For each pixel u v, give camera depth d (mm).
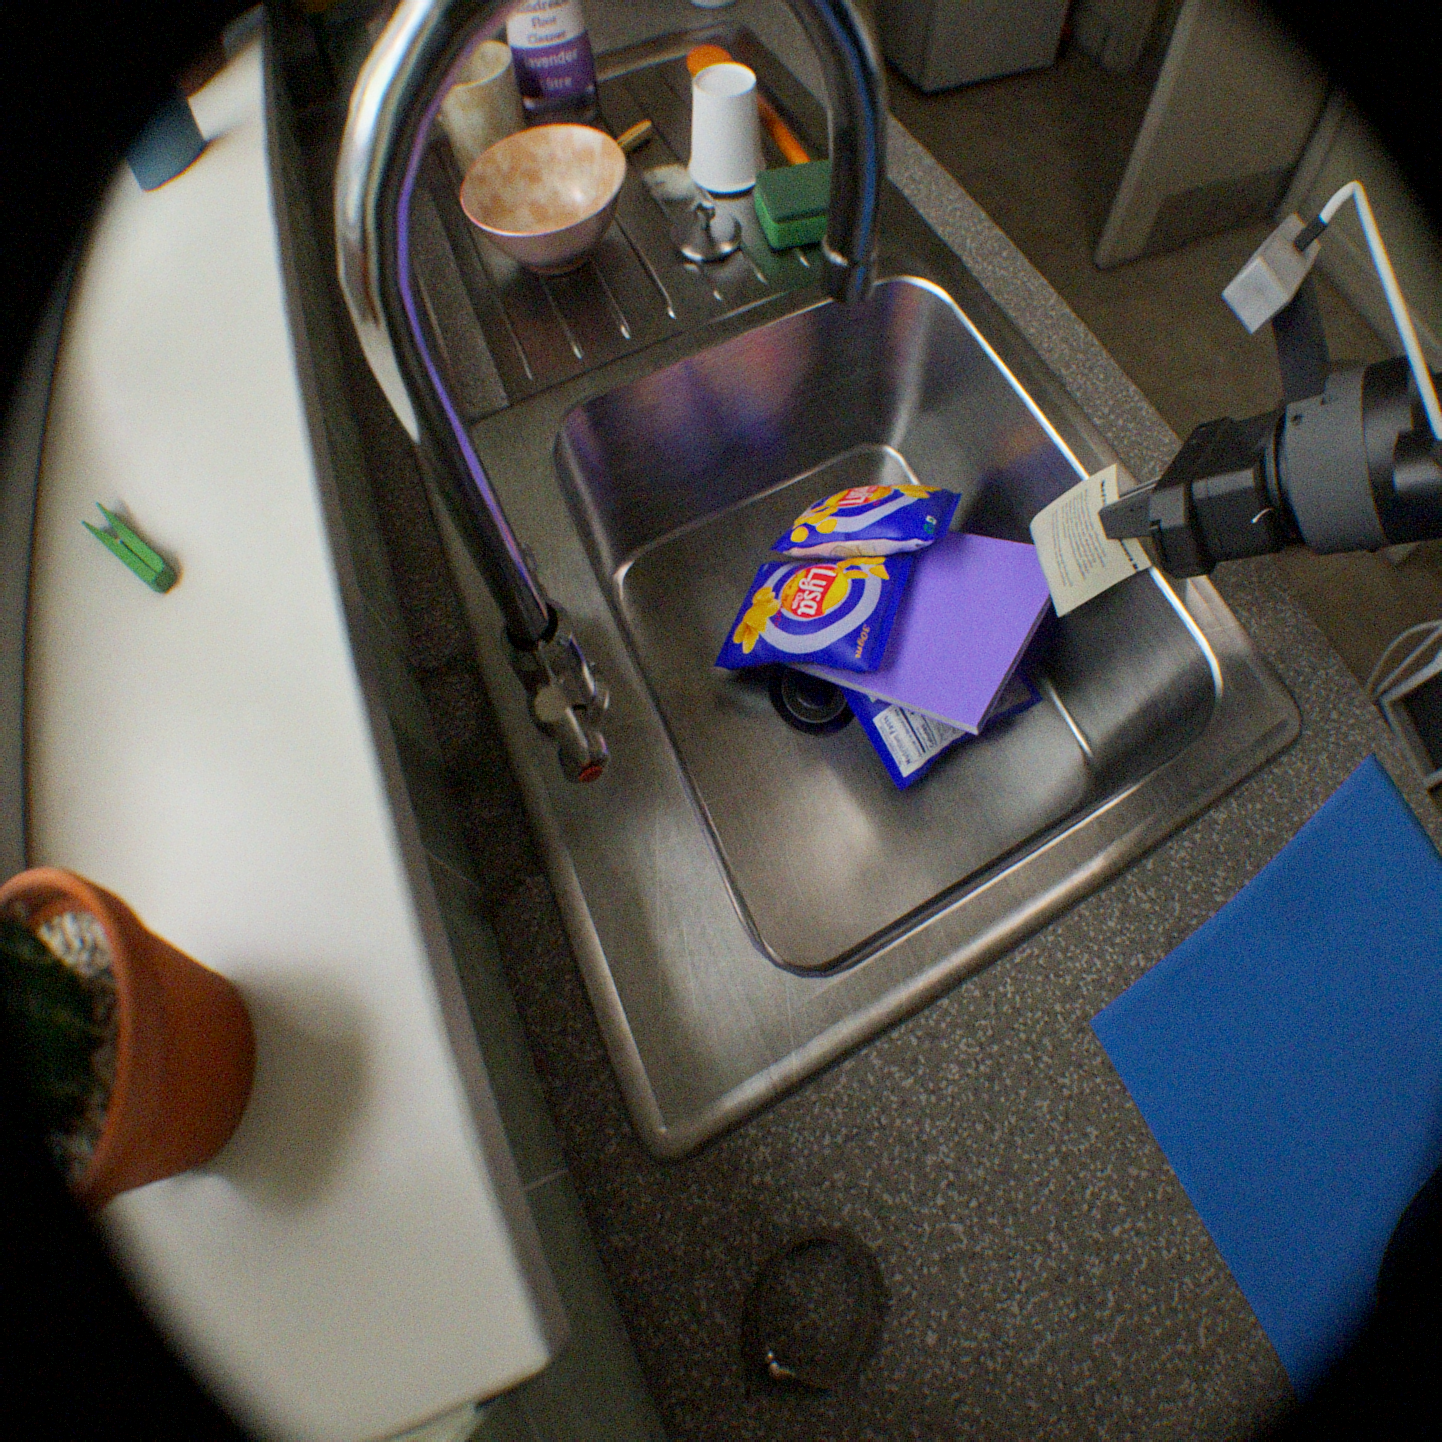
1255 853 429
